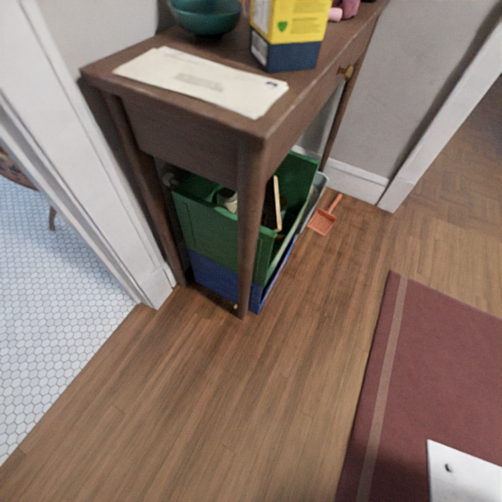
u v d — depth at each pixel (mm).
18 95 341
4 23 302
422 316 1009
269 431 774
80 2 372
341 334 954
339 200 1355
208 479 705
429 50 848
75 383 814
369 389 849
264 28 385
